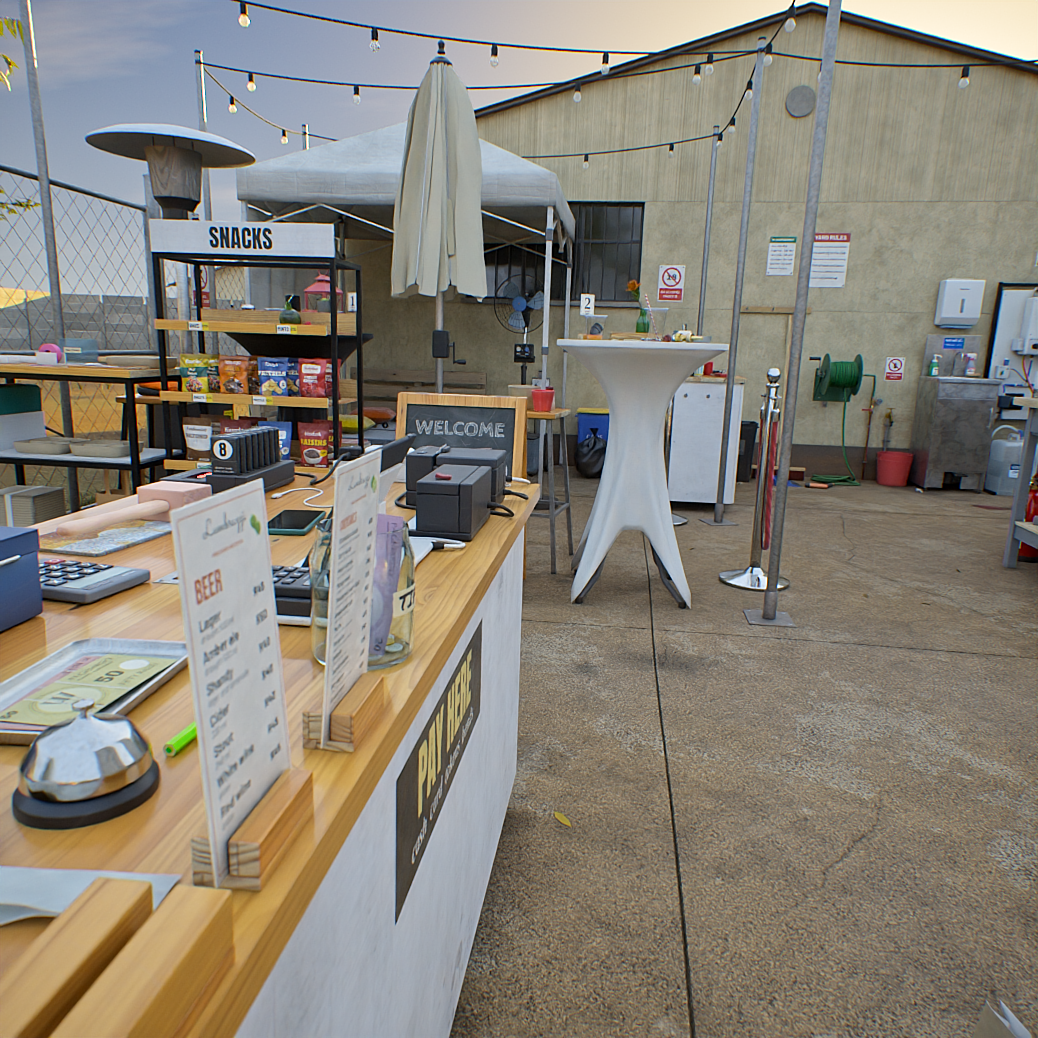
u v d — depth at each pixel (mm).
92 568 1020
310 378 3358
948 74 6393
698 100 6637
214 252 3254
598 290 7119
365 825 717
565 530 4808
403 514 1463
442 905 1103
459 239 4055
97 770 527
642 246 6913
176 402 3886
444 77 3984
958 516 5595
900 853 1818
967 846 1855
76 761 524
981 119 6428
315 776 586
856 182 6618
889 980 1456
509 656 1688
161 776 582
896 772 2163
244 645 486
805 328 6887
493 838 1598
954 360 6666
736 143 6666
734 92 6594
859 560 4333
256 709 501
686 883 1687
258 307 5634
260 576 508
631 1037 1315
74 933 376
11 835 513
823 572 4076
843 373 6621
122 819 531
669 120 6692
